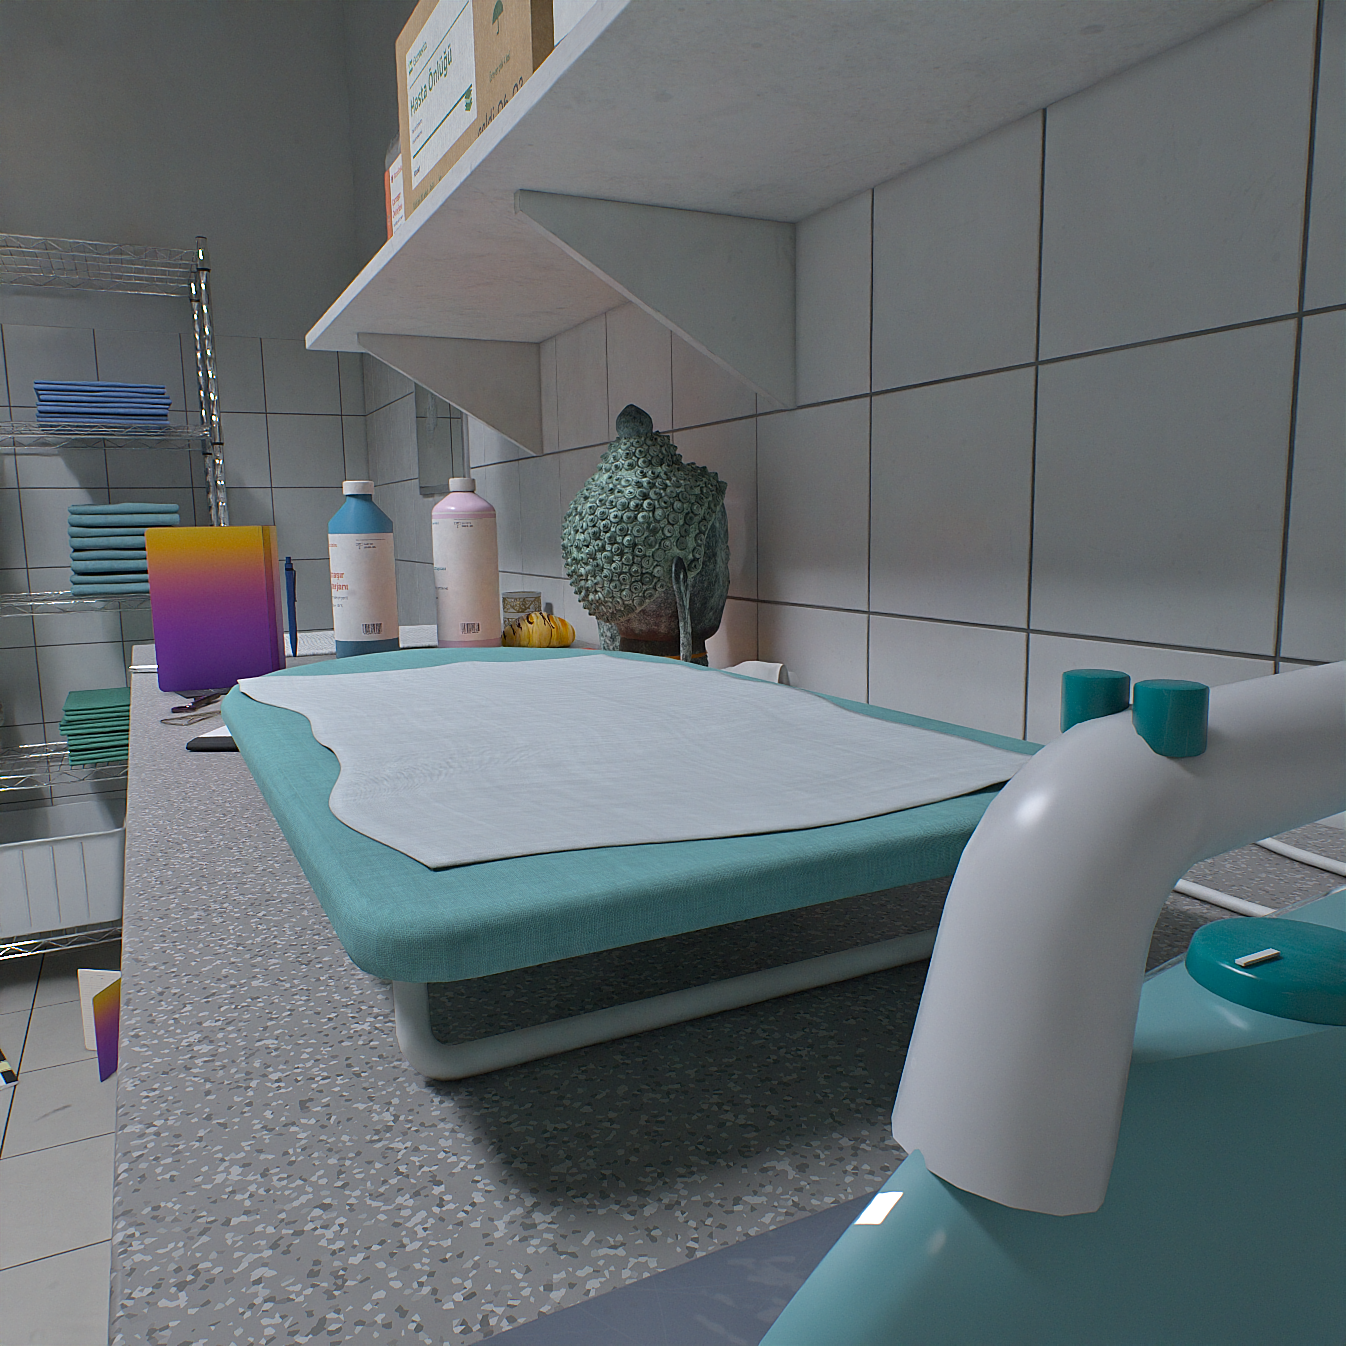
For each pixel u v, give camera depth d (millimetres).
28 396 2636
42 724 2737
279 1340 236
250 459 2879
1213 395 659
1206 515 670
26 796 2741
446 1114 325
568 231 944
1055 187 755
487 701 610
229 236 2794
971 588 865
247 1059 361
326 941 463
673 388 1305
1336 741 198
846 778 414
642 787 407
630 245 971
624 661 770
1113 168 711
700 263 1005
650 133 795
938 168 860
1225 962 219
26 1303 1509
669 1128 315
